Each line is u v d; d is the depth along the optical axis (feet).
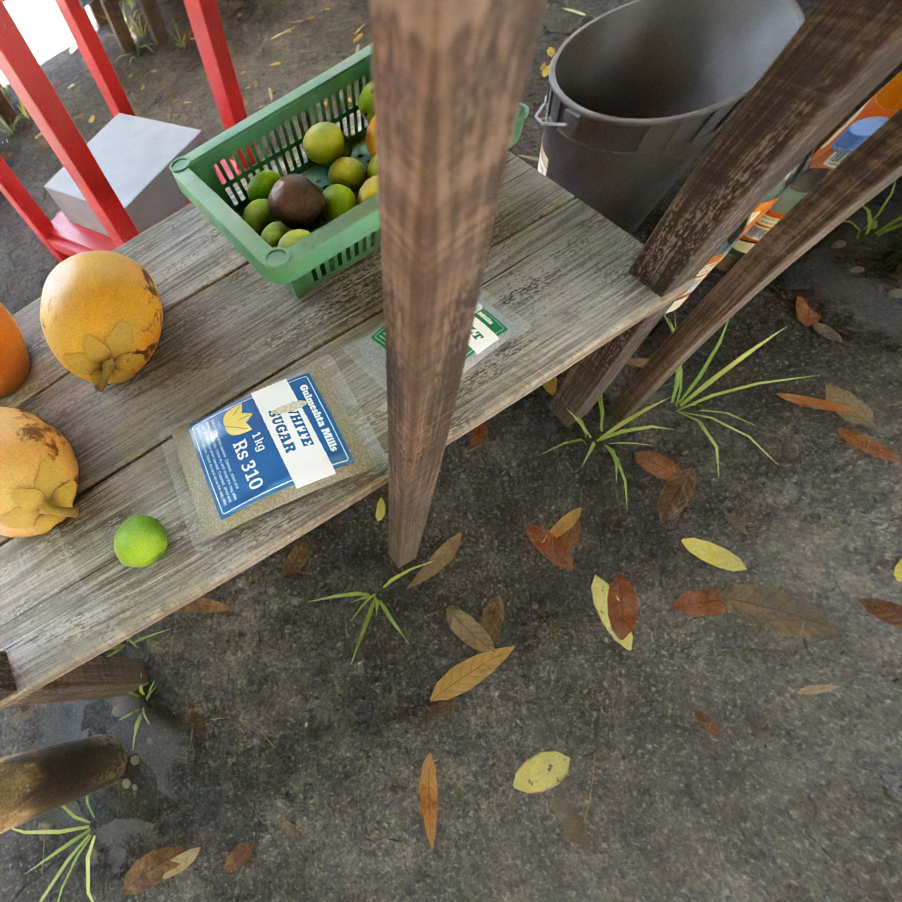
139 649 2.698
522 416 2.670
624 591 2.217
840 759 1.852
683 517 2.275
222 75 2.645
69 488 1.666
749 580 2.114
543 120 3.462
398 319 0.760
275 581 2.666
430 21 0.353
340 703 2.357
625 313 1.621
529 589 2.338
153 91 4.891
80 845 2.311
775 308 2.543
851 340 2.393
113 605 1.675
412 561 2.532
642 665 2.094
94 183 2.395
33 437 1.623
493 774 2.082
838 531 2.111
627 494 2.380
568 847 1.922
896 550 2.048
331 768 2.253
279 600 2.622
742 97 2.082
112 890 2.260
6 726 2.703
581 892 1.865
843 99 1.079
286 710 2.403
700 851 1.835
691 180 1.329
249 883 2.142
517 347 1.673
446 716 2.220
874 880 1.742
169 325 2.086
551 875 1.903
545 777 2.024
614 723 2.040
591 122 2.288
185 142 3.010
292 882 2.105
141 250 2.318
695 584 2.158
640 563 2.250
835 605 2.018
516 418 2.675
